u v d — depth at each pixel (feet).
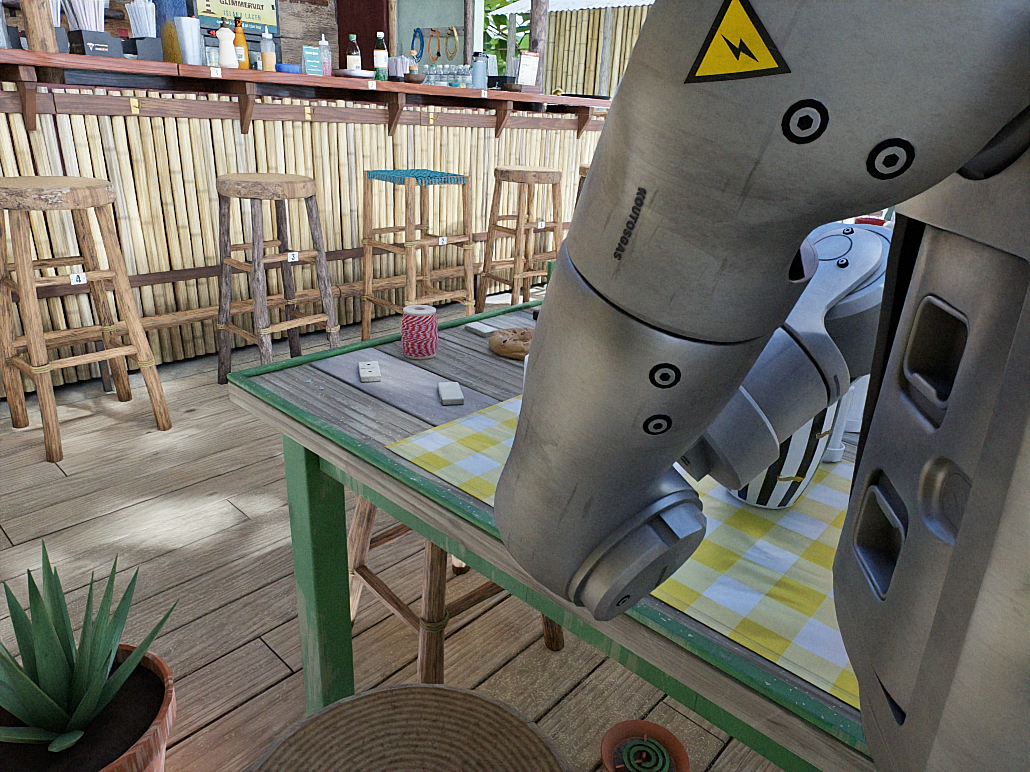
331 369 2.884
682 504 0.820
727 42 0.407
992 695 0.472
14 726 3.134
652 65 0.438
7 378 7.169
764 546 1.831
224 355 8.685
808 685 1.389
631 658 1.845
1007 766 0.476
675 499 0.805
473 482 2.066
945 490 0.560
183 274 8.973
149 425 7.639
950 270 0.573
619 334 0.587
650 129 0.465
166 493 6.383
